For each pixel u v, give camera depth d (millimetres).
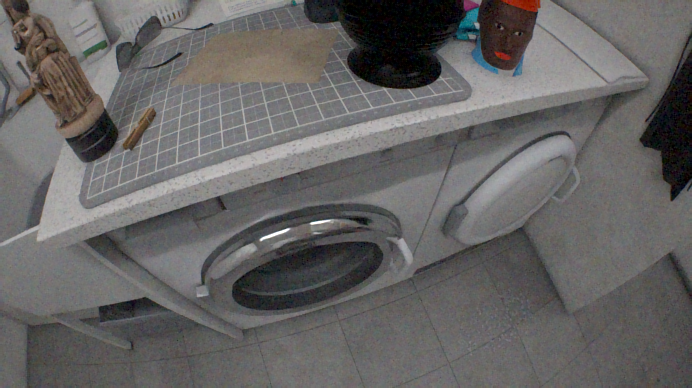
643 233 548
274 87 332
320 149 283
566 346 850
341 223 504
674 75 334
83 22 440
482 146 528
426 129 311
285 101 315
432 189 588
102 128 269
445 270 1102
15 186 507
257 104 315
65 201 251
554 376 787
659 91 406
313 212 526
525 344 891
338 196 497
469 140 501
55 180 271
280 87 331
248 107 313
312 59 364
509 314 972
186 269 522
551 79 357
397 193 553
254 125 295
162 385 822
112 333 919
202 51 404
